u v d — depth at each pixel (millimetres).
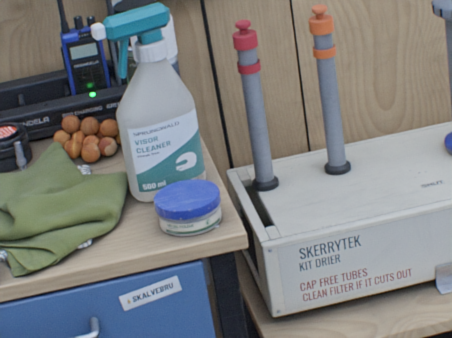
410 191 1800
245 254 1924
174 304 1470
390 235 1756
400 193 1799
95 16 1897
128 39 1480
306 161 1930
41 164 1653
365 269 1770
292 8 1957
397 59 2027
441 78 2057
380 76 2033
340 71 2016
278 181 1870
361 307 1789
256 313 1814
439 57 2041
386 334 1722
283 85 2006
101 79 1774
